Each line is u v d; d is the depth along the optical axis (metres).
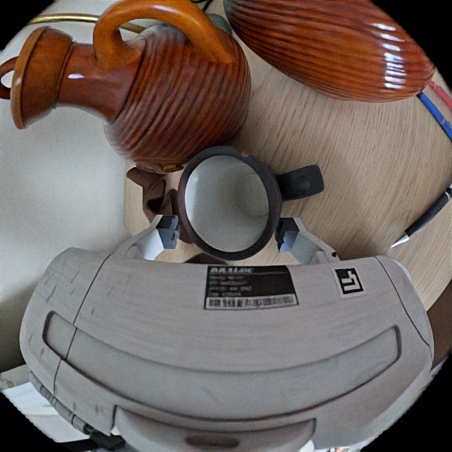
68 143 0.165
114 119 0.065
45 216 0.178
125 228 0.367
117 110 0.059
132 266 0.057
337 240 0.106
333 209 0.103
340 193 0.097
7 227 0.104
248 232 0.110
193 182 0.101
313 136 0.097
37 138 0.110
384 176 0.068
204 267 0.057
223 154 0.076
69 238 0.240
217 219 0.121
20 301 0.133
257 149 0.129
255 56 0.094
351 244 0.098
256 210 0.138
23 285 0.145
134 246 0.077
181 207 0.103
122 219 0.347
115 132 0.071
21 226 0.133
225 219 0.125
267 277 0.051
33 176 0.132
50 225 0.192
